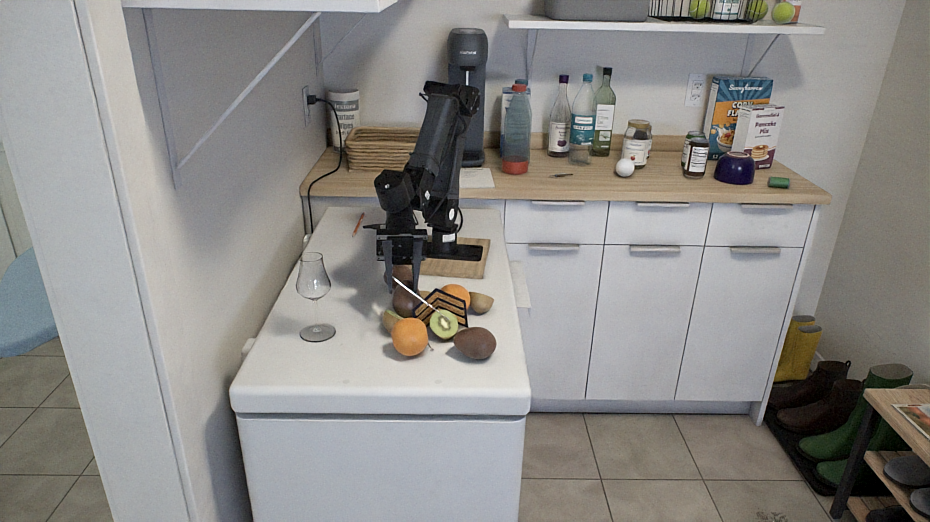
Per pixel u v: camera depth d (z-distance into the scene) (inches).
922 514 63.75
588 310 82.74
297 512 47.00
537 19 76.61
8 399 93.06
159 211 37.98
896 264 85.24
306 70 77.35
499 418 43.99
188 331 43.91
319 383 42.96
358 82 87.76
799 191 76.39
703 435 89.14
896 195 85.43
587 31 85.28
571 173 81.04
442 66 86.98
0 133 32.83
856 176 94.00
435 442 44.34
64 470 80.50
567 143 86.99
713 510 76.83
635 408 93.03
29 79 31.50
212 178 47.86
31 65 31.22
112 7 32.49
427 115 54.18
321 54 85.80
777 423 90.53
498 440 44.33
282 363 44.99
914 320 81.77
